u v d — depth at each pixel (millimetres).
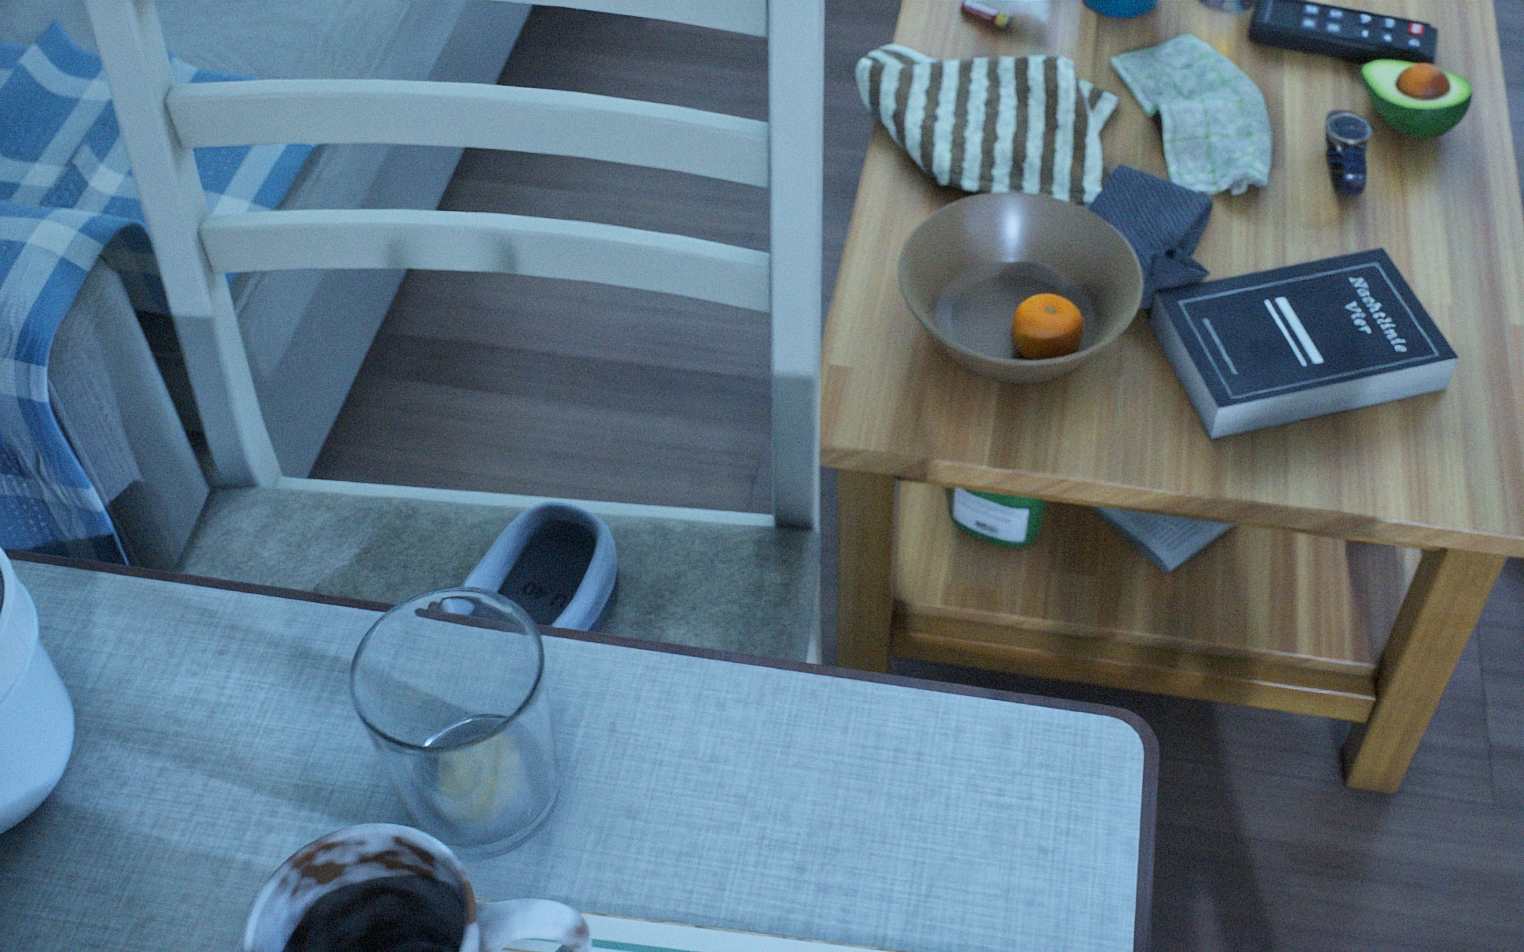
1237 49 1629
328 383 1666
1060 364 1285
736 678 797
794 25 968
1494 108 1575
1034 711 787
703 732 778
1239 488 1277
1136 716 787
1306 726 1618
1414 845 1538
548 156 2144
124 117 1044
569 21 2328
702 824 748
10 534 1266
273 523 1192
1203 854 1530
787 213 1046
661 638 1132
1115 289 1359
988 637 1521
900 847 741
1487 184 1506
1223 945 1474
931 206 1479
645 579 1165
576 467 1815
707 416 1864
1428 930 1485
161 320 1385
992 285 1402
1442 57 1625
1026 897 727
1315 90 1590
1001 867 736
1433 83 1505
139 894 723
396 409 1866
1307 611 1522
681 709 785
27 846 737
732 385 1894
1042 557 1558
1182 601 1528
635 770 765
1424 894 1507
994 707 788
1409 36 1609
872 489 1369
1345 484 1281
